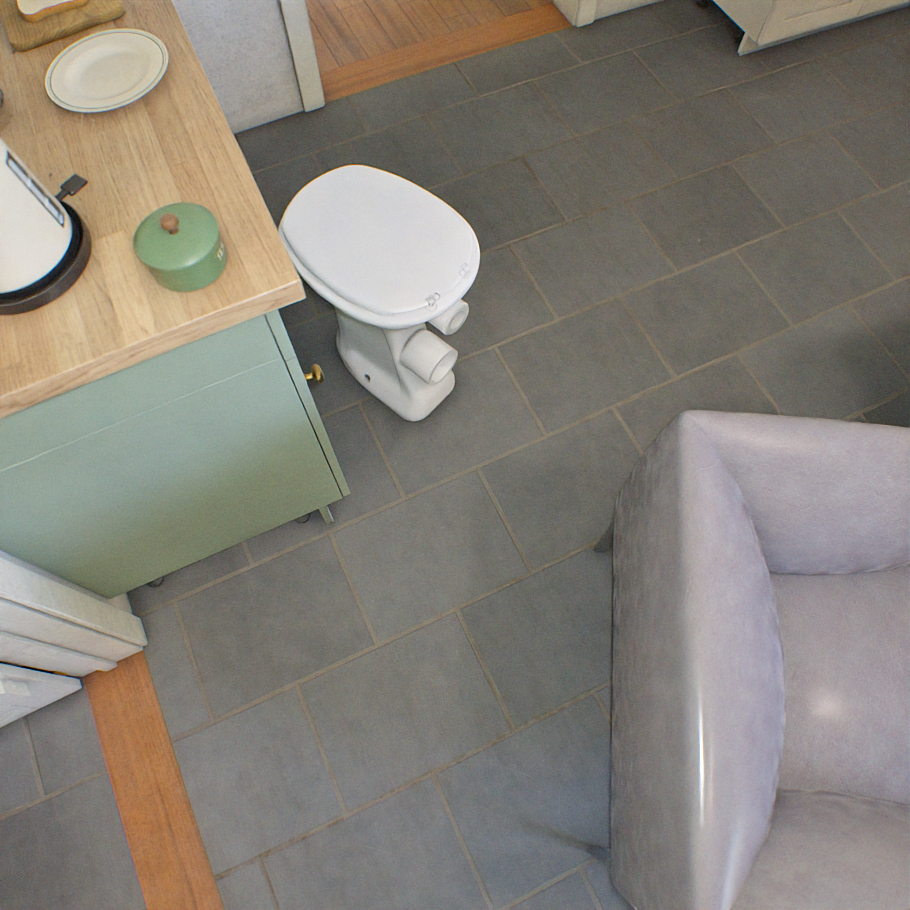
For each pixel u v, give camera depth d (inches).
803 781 40.61
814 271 78.45
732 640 34.60
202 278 33.26
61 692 58.36
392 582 64.24
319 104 88.22
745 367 73.34
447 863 55.03
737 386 72.42
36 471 38.68
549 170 84.38
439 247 52.56
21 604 43.92
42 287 33.12
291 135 86.86
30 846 55.19
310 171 84.37
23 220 30.47
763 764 33.27
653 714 37.52
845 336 74.95
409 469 68.71
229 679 60.75
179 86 39.75
